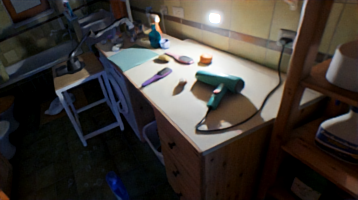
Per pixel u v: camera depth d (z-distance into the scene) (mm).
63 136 2219
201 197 902
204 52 1209
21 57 3319
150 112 1644
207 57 1090
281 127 679
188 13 1318
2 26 3026
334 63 508
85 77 1599
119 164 1701
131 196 1454
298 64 547
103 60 1860
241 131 721
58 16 3135
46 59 3364
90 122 2261
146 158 1663
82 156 1902
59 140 2187
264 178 862
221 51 1160
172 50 1354
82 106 2545
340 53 487
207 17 1174
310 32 492
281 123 673
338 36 660
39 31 3198
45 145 2196
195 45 1309
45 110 2756
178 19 1448
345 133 579
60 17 3181
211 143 721
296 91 586
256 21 903
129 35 1786
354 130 560
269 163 798
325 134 627
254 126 720
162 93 1030
